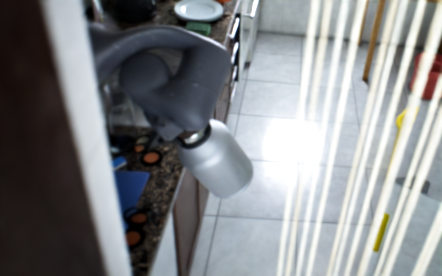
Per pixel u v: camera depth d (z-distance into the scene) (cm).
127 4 179.6
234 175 100.1
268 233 209.6
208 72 64.4
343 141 272.9
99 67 60.5
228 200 222.8
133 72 63.5
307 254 203.0
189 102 62.0
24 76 16.7
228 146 94.9
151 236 101.1
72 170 21.5
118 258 38.5
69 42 26.0
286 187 235.3
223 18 197.3
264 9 367.6
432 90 319.6
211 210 216.2
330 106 301.6
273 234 209.5
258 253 200.0
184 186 144.7
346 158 260.5
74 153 21.5
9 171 16.3
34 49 17.2
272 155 254.1
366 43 386.9
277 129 274.0
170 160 121.5
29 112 17.3
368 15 374.2
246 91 303.0
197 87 63.0
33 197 18.2
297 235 210.9
